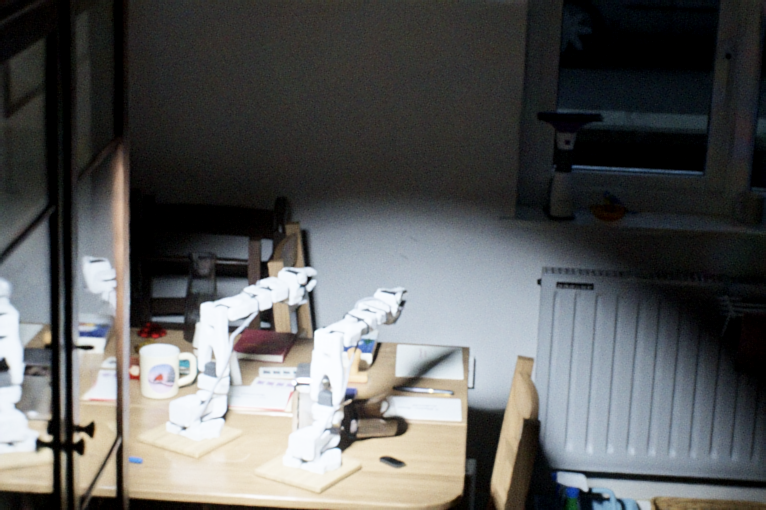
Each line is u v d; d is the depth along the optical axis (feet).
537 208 15.989
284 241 14.692
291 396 12.484
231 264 14.788
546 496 16.246
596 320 15.535
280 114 15.560
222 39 15.416
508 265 15.792
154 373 12.304
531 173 15.994
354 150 15.603
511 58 15.301
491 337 15.980
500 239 15.733
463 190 15.637
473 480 15.809
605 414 15.723
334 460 11.182
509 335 15.964
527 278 15.813
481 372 16.074
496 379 16.082
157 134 15.677
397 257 15.837
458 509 15.745
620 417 15.721
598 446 15.807
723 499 16.251
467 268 15.823
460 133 15.503
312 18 15.318
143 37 15.455
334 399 11.253
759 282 15.434
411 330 16.010
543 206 16.055
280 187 15.734
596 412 15.723
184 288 16.040
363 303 11.790
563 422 15.767
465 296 15.893
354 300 15.969
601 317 15.516
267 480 11.093
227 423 11.978
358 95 15.471
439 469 11.357
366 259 15.860
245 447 11.590
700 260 15.669
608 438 15.817
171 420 11.613
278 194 15.753
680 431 15.721
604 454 15.823
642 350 15.550
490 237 15.734
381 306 11.748
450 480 11.196
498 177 15.586
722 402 15.628
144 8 15.387
